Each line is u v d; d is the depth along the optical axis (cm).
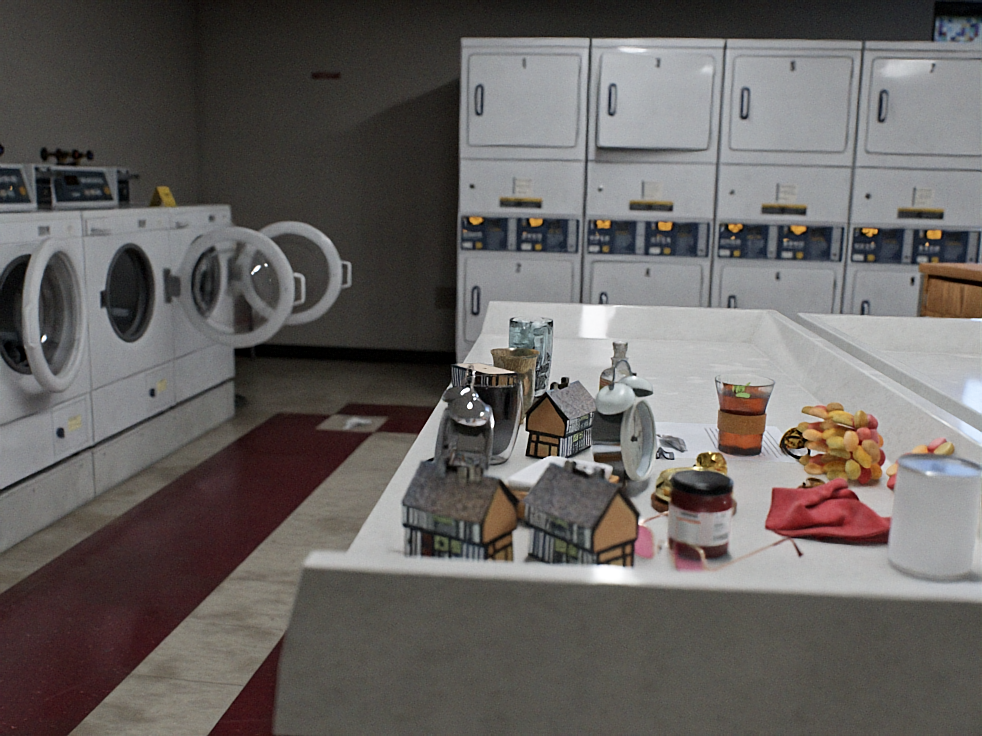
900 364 167.0
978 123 471.7
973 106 470.5
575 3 596.4
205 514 348.6
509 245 516.1
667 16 590.4
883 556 98.5
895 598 69.9
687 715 71.6
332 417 499.0
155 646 248.0
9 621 259.3
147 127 575.2
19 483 319.1
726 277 502.6
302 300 407.4
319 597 73.5
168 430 422.5
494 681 72.7
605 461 116.1
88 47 505.9
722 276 502.9
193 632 256.4
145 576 292.2
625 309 242.4
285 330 662.1
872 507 114.1
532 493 94.8
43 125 469.6
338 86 626.2
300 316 481.0
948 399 141.0
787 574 93.5
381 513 108.8
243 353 669.0
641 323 241.0
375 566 73.4
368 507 360.5
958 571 91.7
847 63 475.1
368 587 73.2
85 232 346.0
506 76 499.2
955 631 69.7
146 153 575.7
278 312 407.3
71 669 234.7
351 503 364.6
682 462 131.8
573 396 134.0
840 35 578.5
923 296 337.1
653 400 170.7
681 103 486.7
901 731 70.3
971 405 134.9
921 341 230.2
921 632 69.9
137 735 207.3
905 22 572.0
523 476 109.2
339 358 660.0
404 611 73.0
